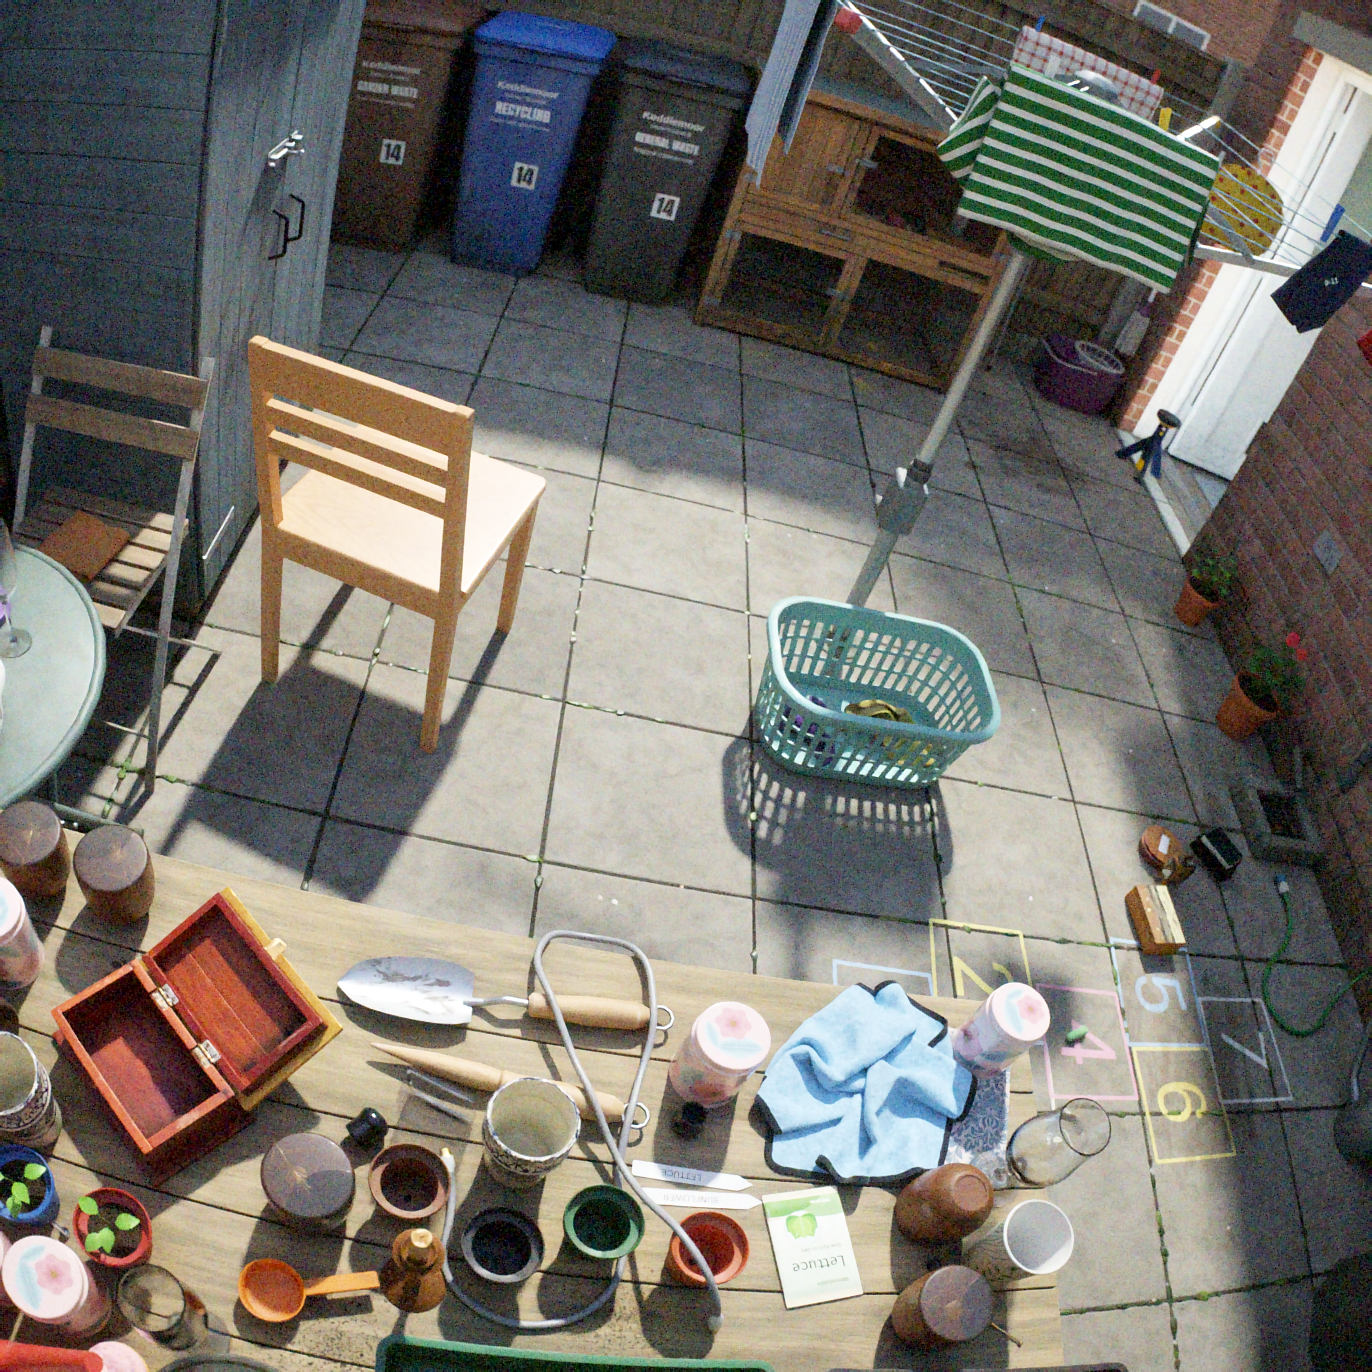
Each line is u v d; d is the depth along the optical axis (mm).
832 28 3710
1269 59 3413
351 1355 720
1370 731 2652
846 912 2256
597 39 3382
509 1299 800
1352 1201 1963
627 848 2231
